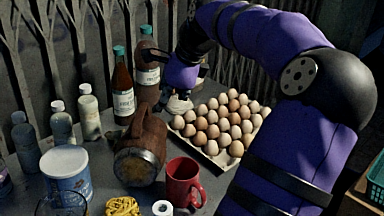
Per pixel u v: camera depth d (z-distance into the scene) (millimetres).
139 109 934
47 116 1231
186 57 688
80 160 818
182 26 658
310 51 364
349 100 328
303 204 327
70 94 1262
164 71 738
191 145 1028
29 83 1129
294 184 324
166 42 1508
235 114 1106
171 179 830
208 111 1120
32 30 1063
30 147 898
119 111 1088
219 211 359
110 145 1049
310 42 381
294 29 405
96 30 1227
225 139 1019
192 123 1116
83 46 1188
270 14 452
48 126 1251
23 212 845
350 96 328
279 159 333
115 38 1302
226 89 1330
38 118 1208
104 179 941
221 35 541
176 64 707
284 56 386
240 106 1203
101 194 900
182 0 1471
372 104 341
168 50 1538
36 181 924
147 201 889
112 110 1188
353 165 2137
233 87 2084
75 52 1203
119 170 879
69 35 1160
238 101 1200
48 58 1115
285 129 339
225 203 357
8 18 975
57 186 796
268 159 339
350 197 1344
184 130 1053
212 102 1162
